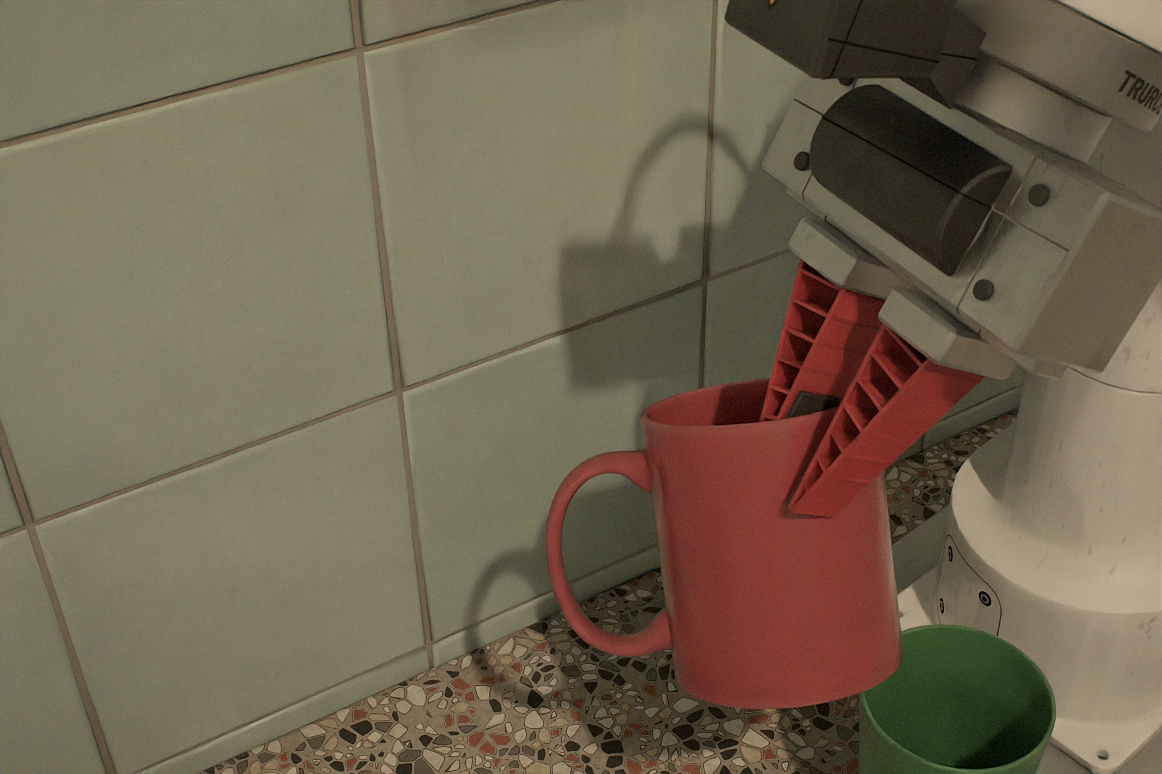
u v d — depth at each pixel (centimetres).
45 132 49.9
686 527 51.2
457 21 55.8
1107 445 61.4
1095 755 66.7
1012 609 66.1
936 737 65.1
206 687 66.9
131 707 65.2
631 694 72.2
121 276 54.0
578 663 73.8
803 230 48.8
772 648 50.5
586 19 58.5
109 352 55.4
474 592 72.7
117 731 65.5
